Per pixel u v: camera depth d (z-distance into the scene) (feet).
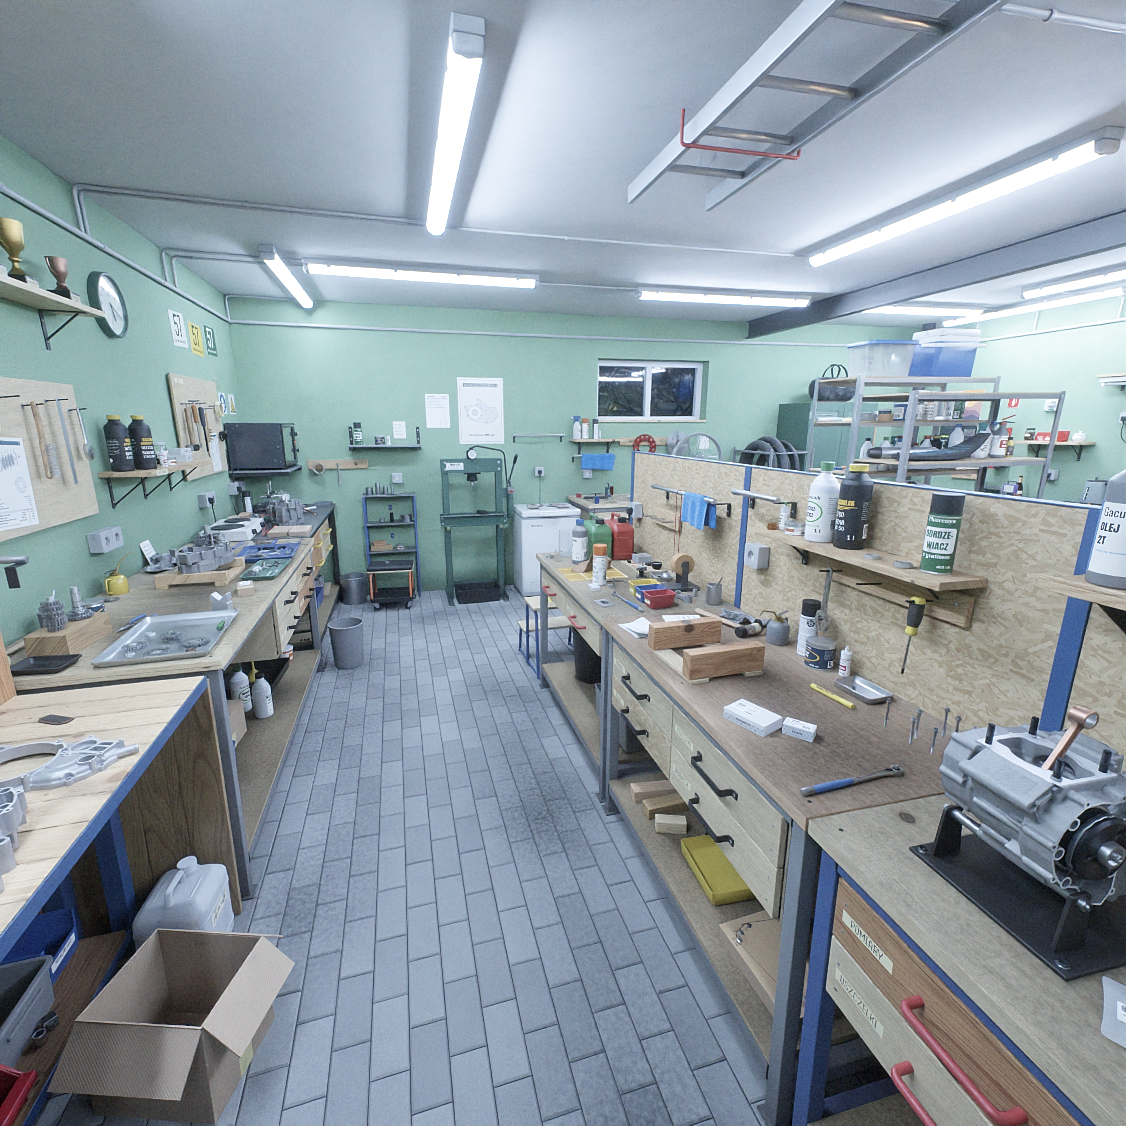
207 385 12.834
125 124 6.519
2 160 6.819
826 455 18.984
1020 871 3.269
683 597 8.068
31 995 4.730
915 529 5.061
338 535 17.116
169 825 5.925
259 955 4.922
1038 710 4.190
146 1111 4.567
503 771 8.847
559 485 18.525
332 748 9.491
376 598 16.501
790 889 4.029
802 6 4.474
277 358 15.630
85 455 7.561
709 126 5.830
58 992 5.095
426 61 5.290
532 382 17.530
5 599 6.265
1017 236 10.502
